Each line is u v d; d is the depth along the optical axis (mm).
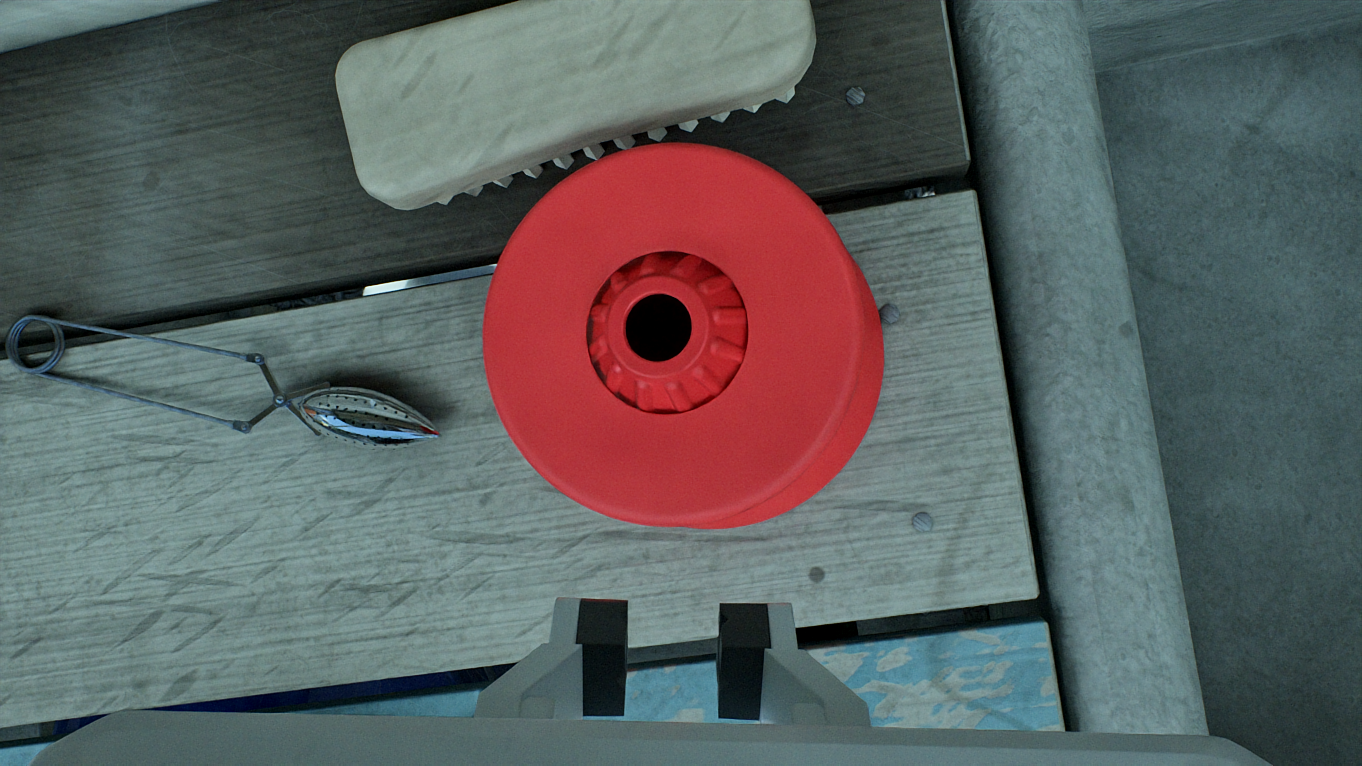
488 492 464
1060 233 433
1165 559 429
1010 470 432
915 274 441
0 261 504
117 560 489
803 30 405
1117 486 425
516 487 462
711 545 449
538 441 377
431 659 465
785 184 368
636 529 454
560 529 459
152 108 496
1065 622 435
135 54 499
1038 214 434
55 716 490
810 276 365
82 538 492
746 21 406
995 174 446
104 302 495
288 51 487
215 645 480
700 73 408
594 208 377
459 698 461
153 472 488
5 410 500
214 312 511
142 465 489
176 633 483
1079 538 428
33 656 493
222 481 483
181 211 491
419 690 484
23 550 496
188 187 491
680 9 410
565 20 417
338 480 475
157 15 487
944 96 443
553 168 466
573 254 378
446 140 422
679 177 373
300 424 478
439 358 470
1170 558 430
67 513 493
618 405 373
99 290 496
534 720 215
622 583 453
